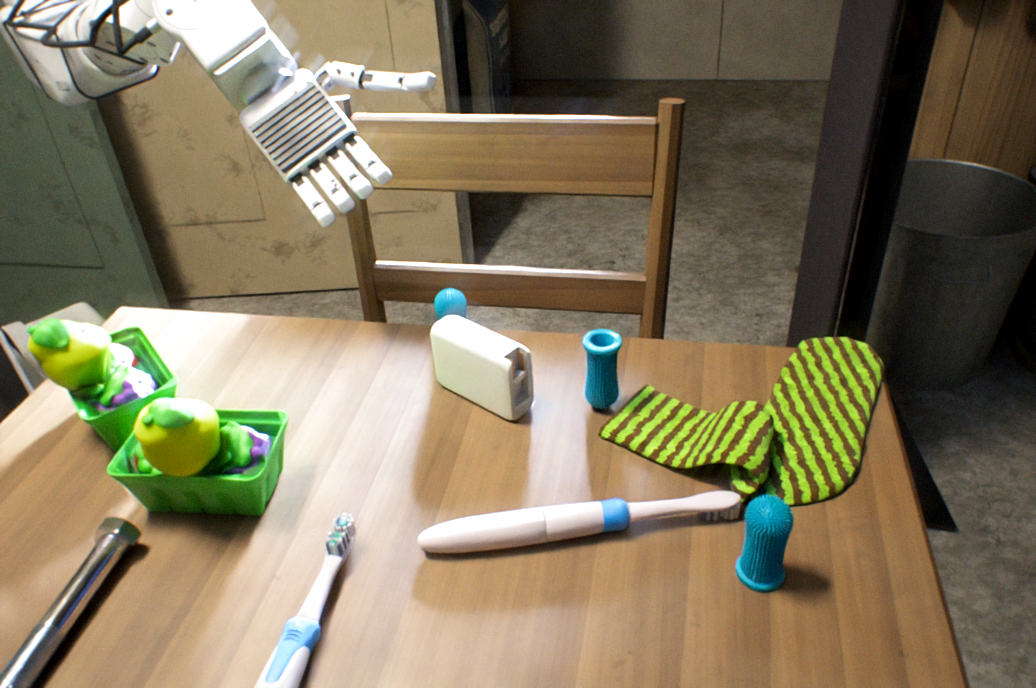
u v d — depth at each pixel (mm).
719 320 2097
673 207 896
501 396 672
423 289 1003
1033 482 1597
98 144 1806
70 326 654
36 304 2124
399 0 1864
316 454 667
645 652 506
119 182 1873
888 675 485
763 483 585
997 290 1667
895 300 1731
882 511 586
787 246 2378
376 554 580
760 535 510
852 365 709
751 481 588
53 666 522
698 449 621
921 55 1107
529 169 904
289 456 667
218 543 597
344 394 728
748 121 3161
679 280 2262
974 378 1858
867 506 591
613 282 951
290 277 2277
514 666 503
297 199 2138
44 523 623
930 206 1926
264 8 1863
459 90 2643
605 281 952
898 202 1929
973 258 1605
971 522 1526
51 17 966
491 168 911
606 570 558
